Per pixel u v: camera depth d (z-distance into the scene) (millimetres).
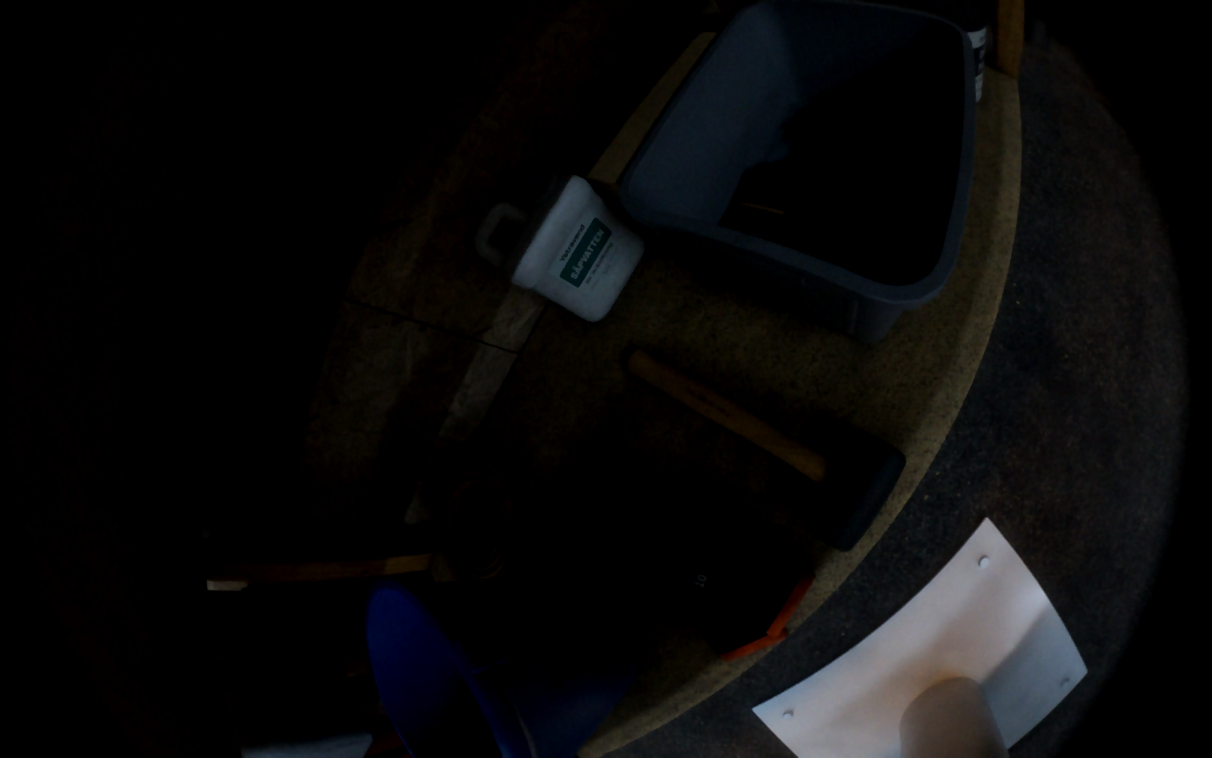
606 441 454
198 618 175
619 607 390
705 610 301
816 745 307
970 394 331
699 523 346
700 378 393
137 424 94
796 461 284
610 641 326
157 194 62
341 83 237
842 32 197
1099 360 148
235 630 295
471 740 277
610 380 468
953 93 140
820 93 312
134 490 84
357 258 378
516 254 365
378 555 557
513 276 373
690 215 352
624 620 373
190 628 136
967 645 224
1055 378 221
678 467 388
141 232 60
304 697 290
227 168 143
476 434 689
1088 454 154
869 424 273
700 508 340
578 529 454
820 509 252
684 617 330
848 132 273
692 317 412
